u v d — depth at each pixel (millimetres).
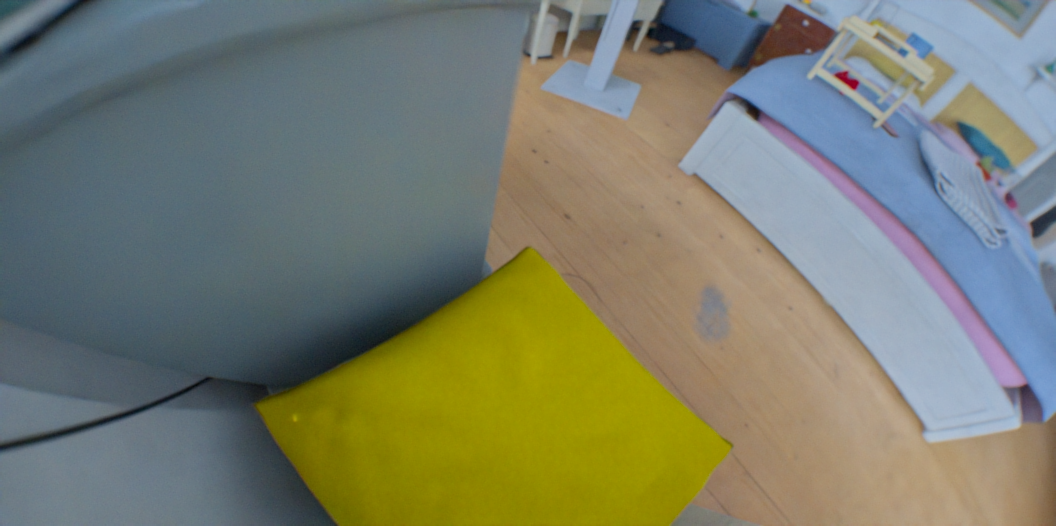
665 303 830
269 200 148
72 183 73
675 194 1120
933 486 354
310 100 122
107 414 120
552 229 956
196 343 197
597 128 1322
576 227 971
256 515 185
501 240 912
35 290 79
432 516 171
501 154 234
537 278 326
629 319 791
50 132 57
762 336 775
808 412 614
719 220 1062
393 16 113
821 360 721
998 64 699
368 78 130
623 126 1360
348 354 420
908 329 583
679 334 771
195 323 180
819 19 1451
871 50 1396
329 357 388
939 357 485
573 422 233
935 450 442
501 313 289
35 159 57
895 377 621
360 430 210
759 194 970
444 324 280
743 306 839
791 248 917
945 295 494
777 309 838
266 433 306
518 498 187
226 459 210
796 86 747
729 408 636
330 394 236
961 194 439
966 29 800
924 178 532
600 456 217
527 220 967
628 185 1118
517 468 204
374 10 97
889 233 635
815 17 1466
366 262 250
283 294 218
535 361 262
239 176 127
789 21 1628
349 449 199
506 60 164
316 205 171
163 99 82
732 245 992
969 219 424
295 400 231
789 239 919
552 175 1104
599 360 277
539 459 210
